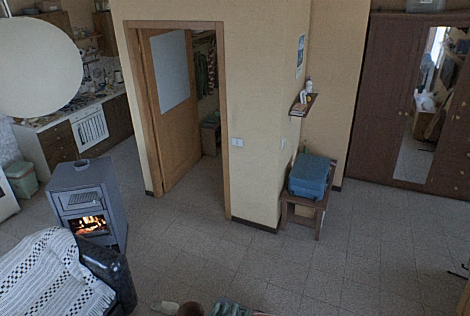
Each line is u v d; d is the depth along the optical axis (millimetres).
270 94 2514
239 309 1999
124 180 4163
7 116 3858
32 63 946
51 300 2100
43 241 2339
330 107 3355
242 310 1979
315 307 2421
